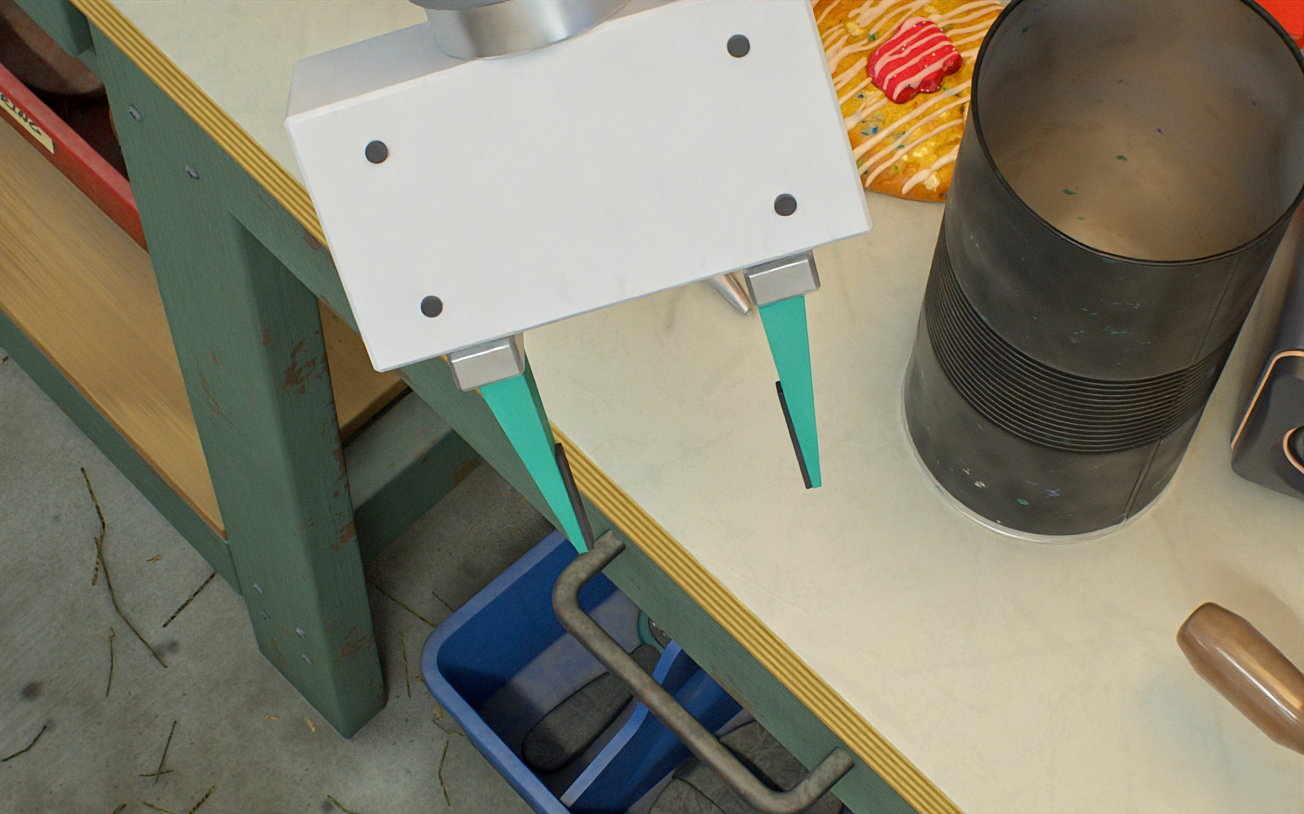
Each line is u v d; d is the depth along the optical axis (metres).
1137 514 0.964
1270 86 0.837
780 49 0.741
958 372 0.898
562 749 1.844
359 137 0.745
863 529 0.964
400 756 1.865
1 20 1.811
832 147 0.754
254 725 1.871
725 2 0.734
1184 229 0.934
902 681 0.942
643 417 0.980
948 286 0.877
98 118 1.825
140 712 1.872
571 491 0.818
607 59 0.739
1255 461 0.949
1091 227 0.967
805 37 0.740
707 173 0.755
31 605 1.901
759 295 0.783
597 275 0.767
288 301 1.334
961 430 0.923
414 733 1.872
